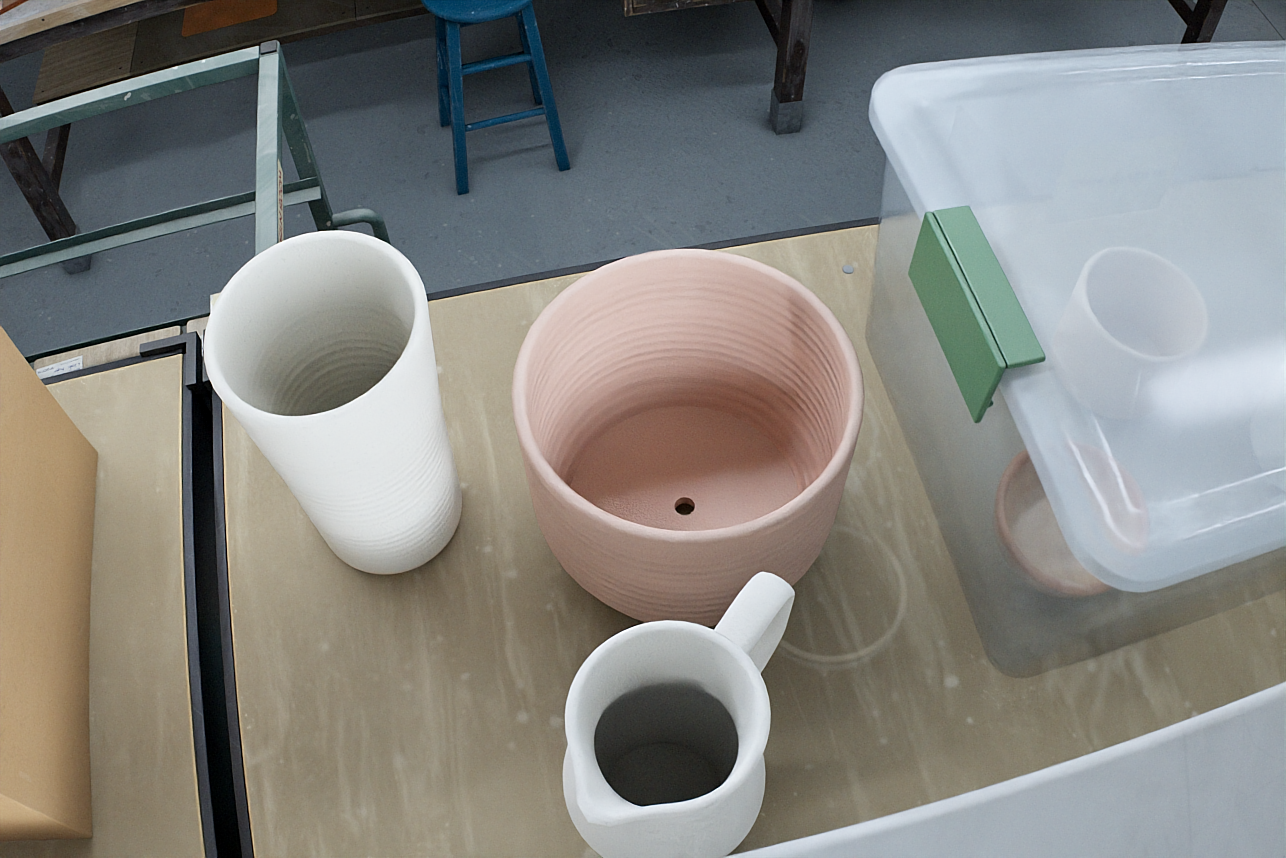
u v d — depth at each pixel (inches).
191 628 24.60
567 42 132.91
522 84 129.03
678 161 122.11
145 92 48.37
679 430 26.63
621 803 16.93
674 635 17.57
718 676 18.09
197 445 27.57
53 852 21.69
